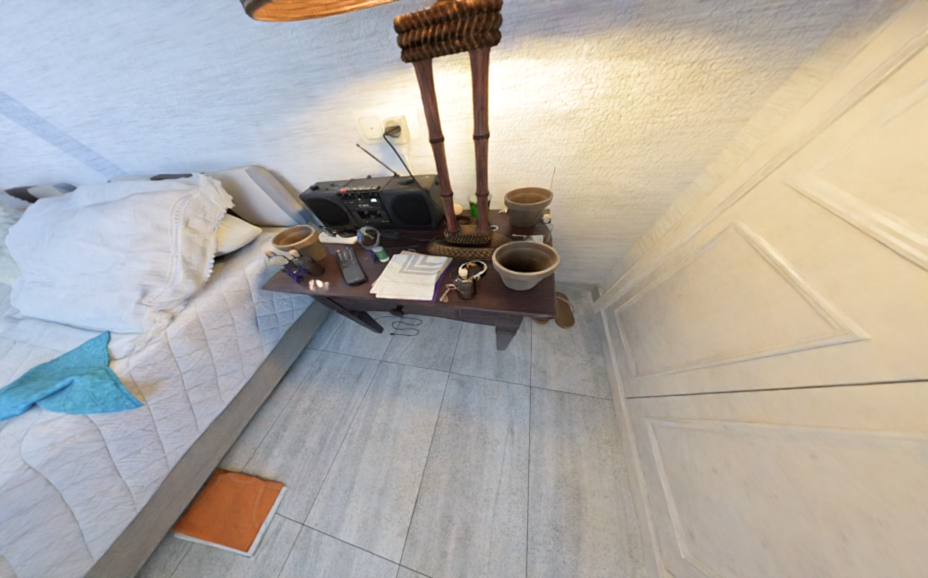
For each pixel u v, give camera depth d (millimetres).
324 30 427
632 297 717
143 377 526
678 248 562
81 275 527
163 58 519
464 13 221
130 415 513
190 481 652
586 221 714
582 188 617
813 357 299
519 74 433
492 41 238
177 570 611
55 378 490
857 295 269
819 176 317
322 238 704
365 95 512
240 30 450
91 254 516
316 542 612
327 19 413
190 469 648
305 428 815
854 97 291
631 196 613
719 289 441
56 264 517
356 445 756
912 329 230
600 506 586
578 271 954
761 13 327
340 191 602
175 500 625
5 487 387
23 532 410
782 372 328
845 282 280
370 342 1030
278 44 458
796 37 340
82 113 694
